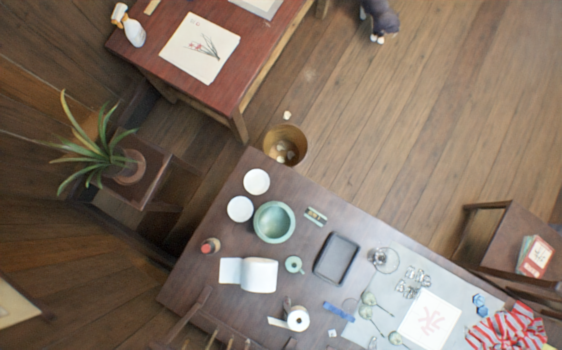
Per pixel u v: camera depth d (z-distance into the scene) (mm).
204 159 2057
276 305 1189
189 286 1198
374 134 2083
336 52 2161
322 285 1200
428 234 1995
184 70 1336
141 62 1342
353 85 2129
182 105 2106
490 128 2092
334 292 1196
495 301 1187
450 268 1208
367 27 2189
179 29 1361
